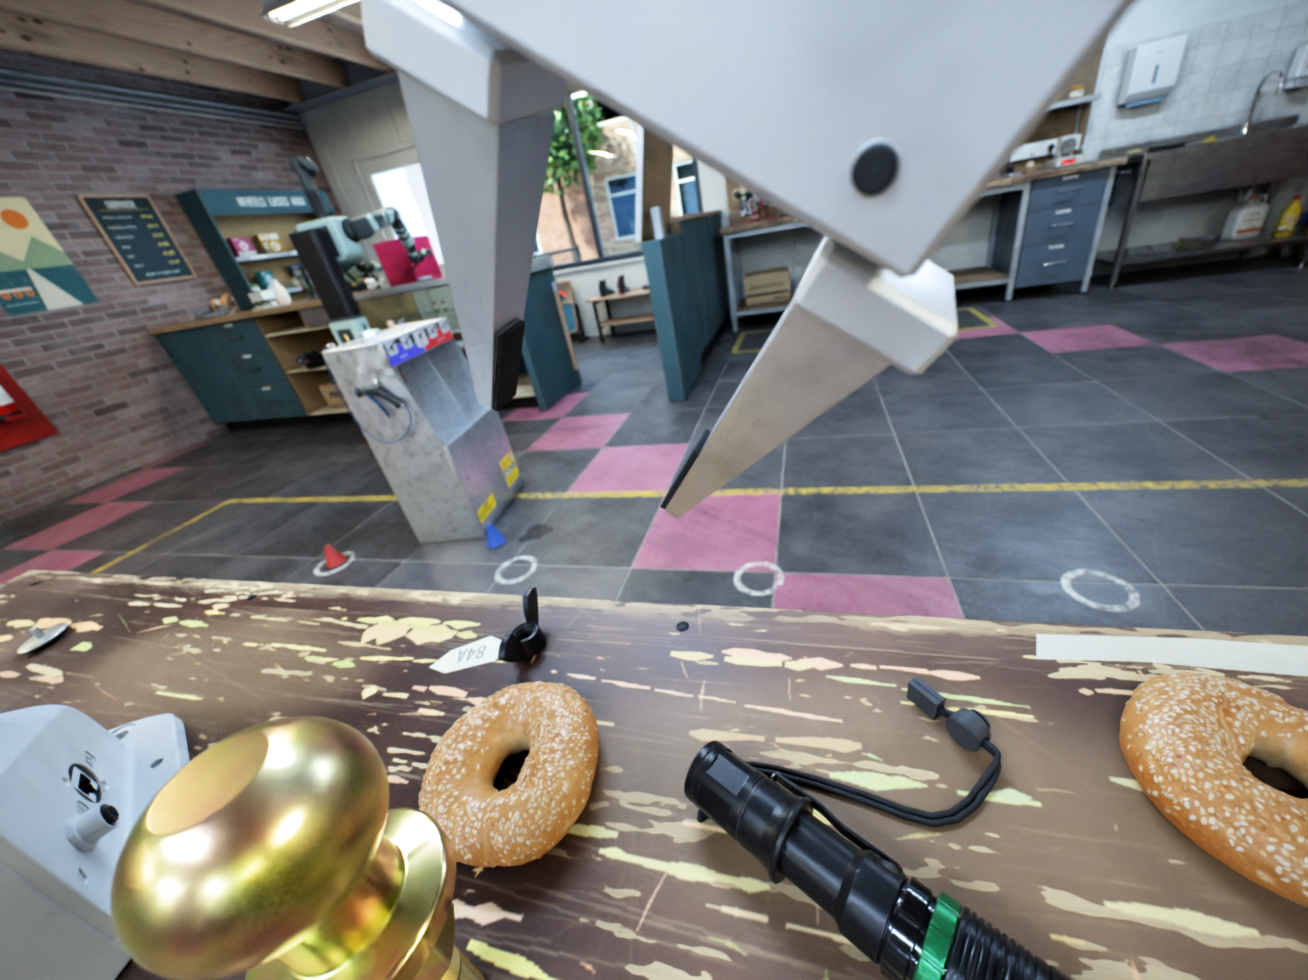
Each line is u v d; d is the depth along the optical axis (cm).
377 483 270.6
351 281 293.0
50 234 340.3
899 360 9.1
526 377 384.3
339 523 233.6
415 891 13.4
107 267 368.1
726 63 6.4
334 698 31.2
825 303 9.0
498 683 30.1
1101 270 417.6
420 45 8.6
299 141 510.7
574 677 29.5
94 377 359.9
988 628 27.7
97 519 293.9
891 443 212.9
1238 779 17.2
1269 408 187.5
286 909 9.8
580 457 255.9
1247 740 19.0
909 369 9.2
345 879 10.8
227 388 404.5
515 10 6.9
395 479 189.0
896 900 15.6
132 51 365.3
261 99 475.8
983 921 15.0
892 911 15.4
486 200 10.6
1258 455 163.0
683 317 310.4
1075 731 22.1
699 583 152.6
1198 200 380.9
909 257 7.1
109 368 367.9
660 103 7.0
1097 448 182.7
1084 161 351.4
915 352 8.9
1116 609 118.8
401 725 28.5
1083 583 127.6
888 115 6.1
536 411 340.0
